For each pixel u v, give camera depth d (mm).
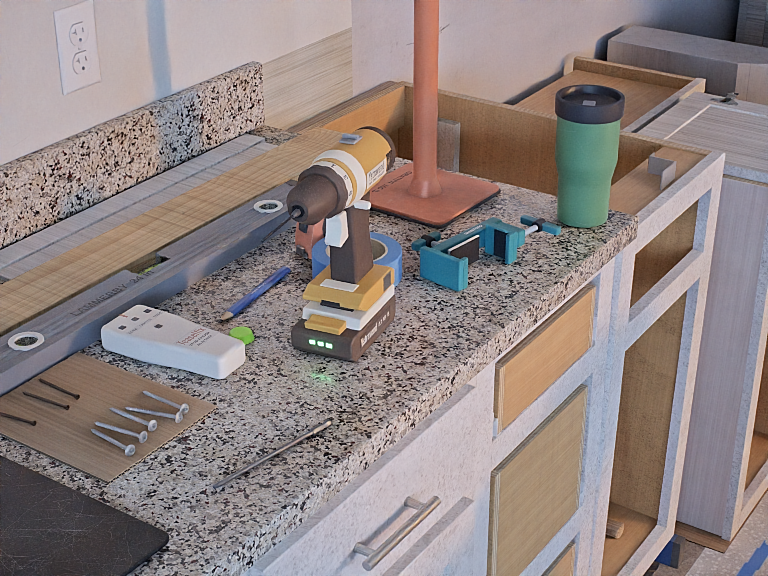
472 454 1566
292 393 1397
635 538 2388
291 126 2207
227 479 1254
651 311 2006
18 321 1499
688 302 2201
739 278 2430
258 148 2003
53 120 1755
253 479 1261
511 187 1883
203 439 1321
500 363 1631
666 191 1967
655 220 1913
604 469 2020
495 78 2767
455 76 2624
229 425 1344
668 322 2260
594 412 1936
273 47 2112
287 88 2171
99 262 1632
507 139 2299
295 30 2149
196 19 1941
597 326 1857
